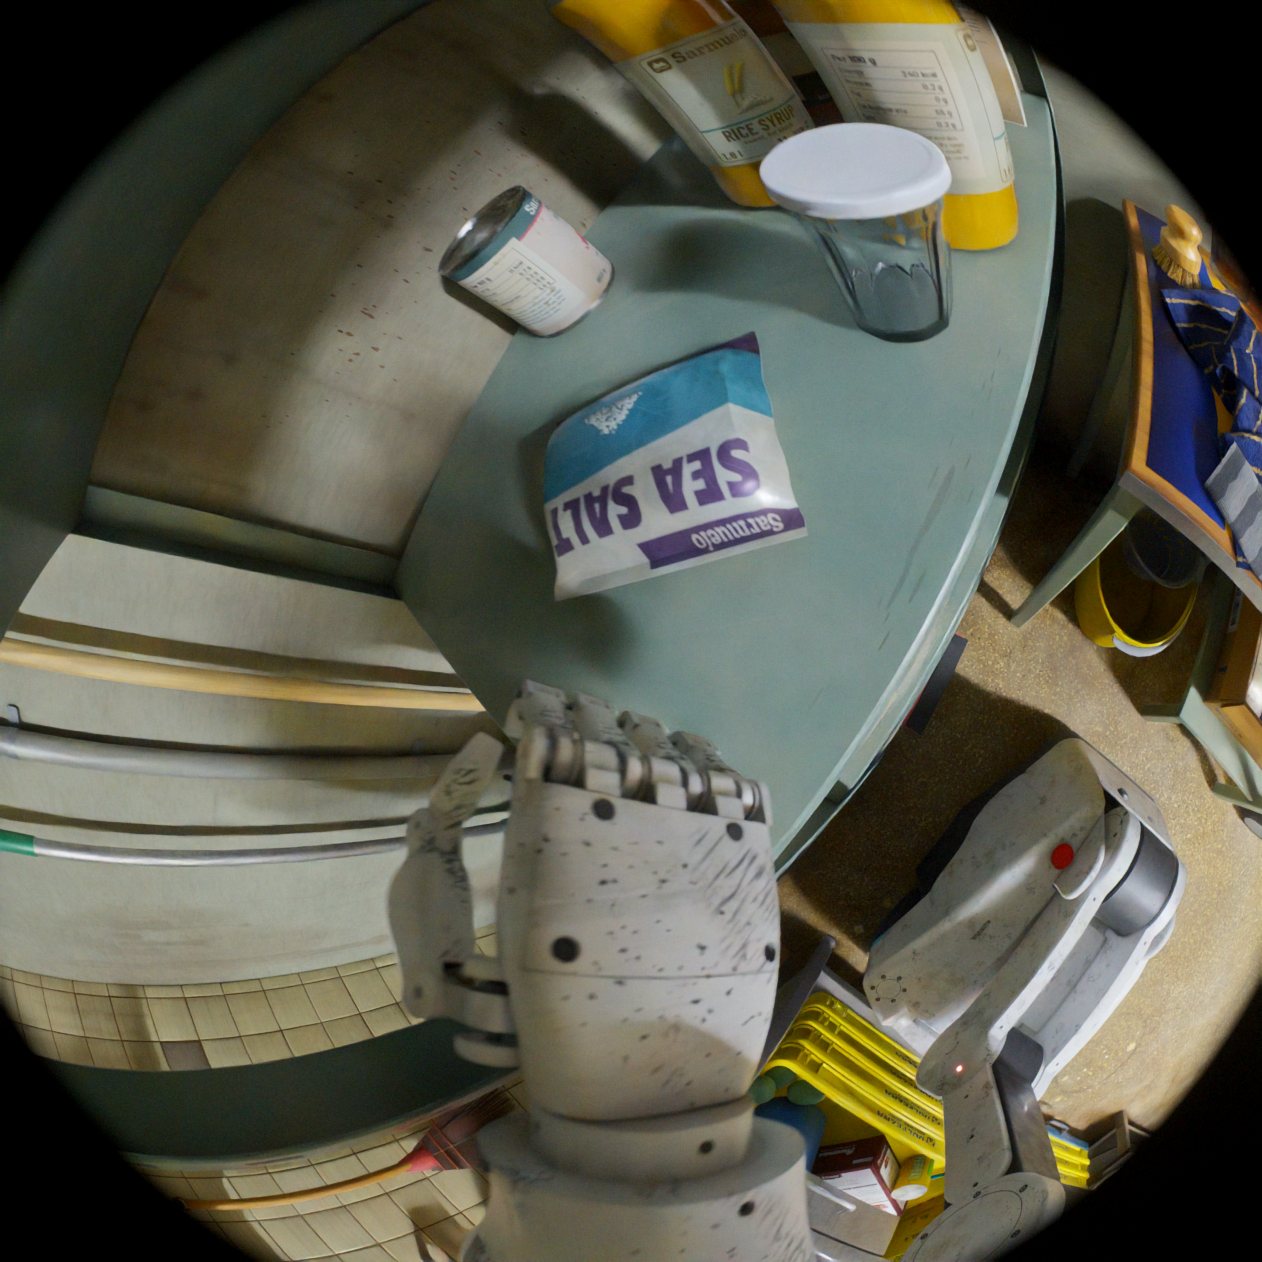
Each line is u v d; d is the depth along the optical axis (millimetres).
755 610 230
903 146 87
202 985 472
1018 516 810
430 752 668
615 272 330
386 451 409
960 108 59
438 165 250
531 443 352
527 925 87
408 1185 338
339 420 357
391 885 114
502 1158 52
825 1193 243
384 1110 75
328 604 447
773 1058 585
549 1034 71
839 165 106
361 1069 85
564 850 98
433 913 103
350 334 315
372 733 573
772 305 239
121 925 315
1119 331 282
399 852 729
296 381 306
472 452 404
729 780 139
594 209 378
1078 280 300
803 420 223
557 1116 62
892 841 913
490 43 152
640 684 265
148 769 308
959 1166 147
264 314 246
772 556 228
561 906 89
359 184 220
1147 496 181
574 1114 61
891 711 521
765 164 126
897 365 192
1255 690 216
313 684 420
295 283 249
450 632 382
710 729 236
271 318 253
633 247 322
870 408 201
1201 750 427
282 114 109
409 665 566
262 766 431
